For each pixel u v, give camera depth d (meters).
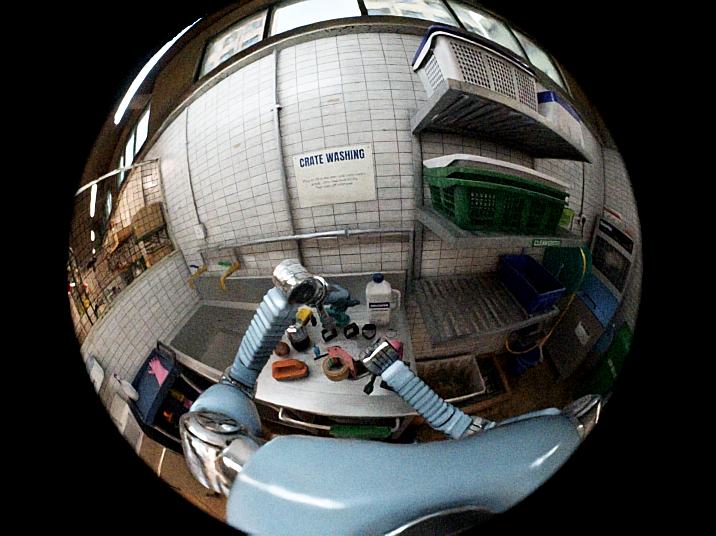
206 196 0.757
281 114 0.565
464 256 0.820
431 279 0.867
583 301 0.536
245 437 0.094
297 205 0.771
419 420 0.883
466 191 0.345
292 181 0.719
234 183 0.725
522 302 0.581
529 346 1.012
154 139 0.469
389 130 0.589
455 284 0.802
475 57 0.156
